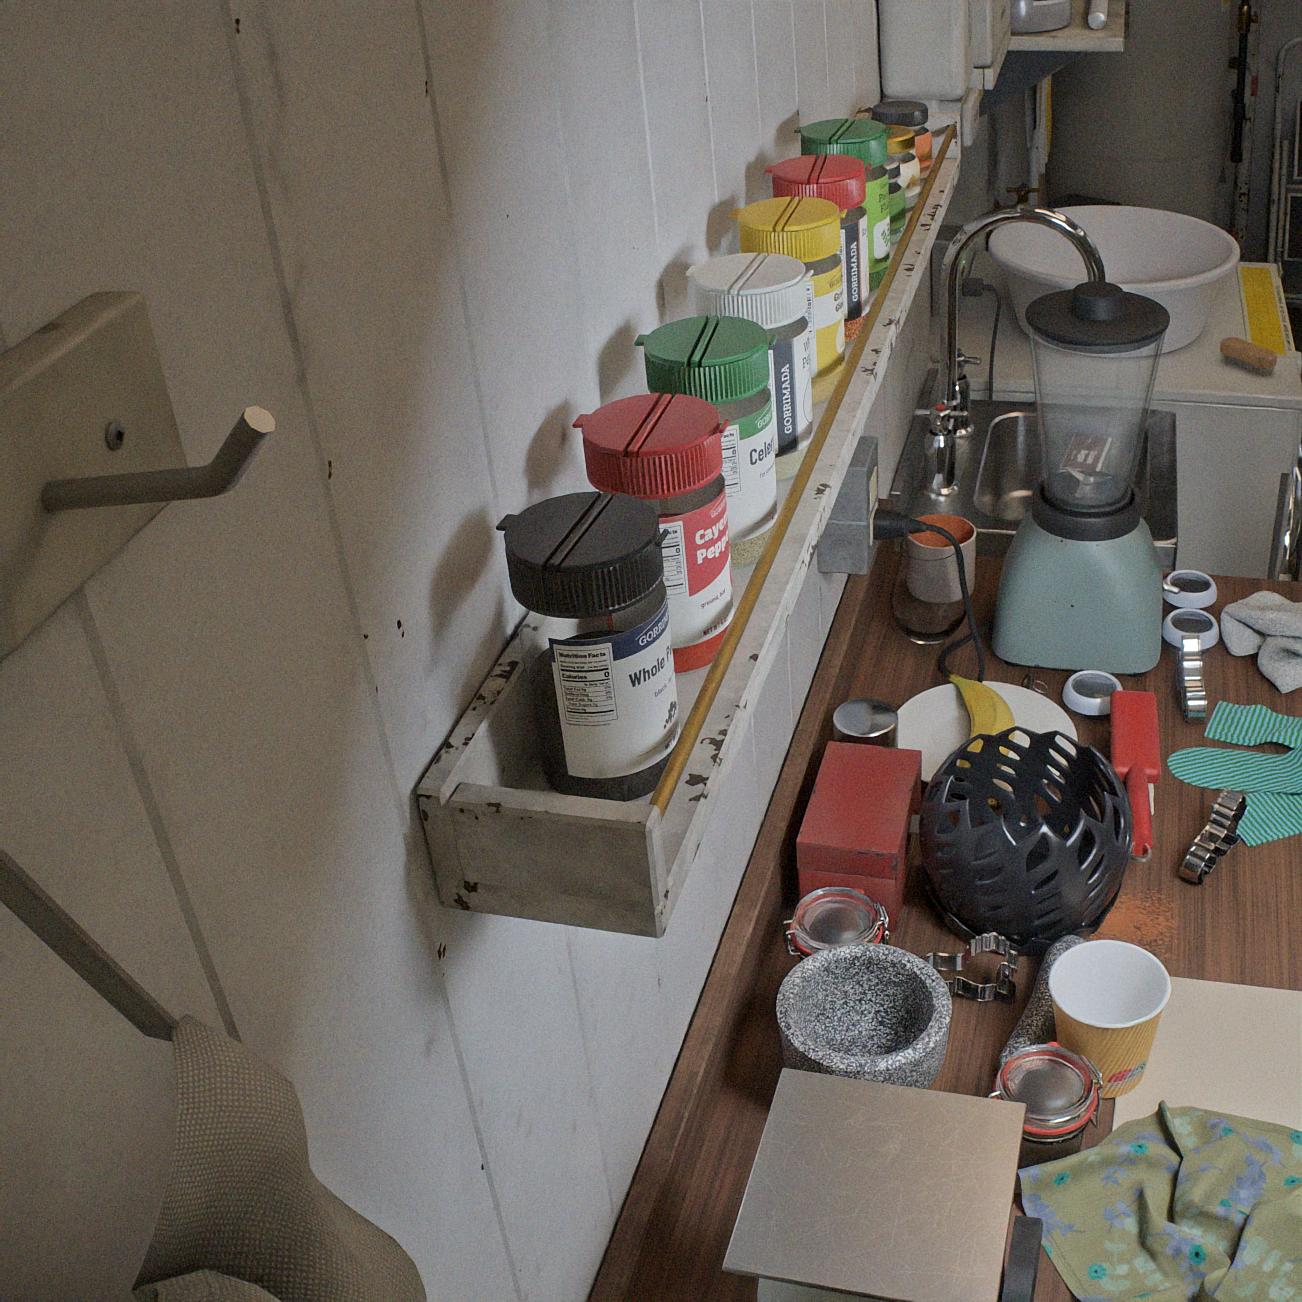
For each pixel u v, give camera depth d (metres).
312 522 0.538
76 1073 0.432
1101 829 1.184
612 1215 1.001
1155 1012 1.055
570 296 0.763
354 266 0.547
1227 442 2.194
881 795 1.299
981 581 1.737
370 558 0.583
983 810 1.350
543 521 0.650
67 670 0.414
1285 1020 1.149
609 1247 0.984
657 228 0.892
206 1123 0.365
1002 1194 0.828
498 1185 0.781
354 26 0.526
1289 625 1.499
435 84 0.593
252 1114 0.373
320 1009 0.577
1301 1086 1.094
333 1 0.510
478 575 0.685
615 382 0.843
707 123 0.973
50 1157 0.422
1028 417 2.152
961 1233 0.811
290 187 0.499
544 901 0.649
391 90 0.559
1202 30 3.716
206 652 0.481
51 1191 0.423
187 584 0.467
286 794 0.538
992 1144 0.858
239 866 0.512
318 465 0.542
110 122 0.404
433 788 0.633
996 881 1.194
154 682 0.455
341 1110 0.601
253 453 0.341
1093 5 2.020
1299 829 1.327
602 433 0.716
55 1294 0.427
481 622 0.694
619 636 0.636
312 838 0.560
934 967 1.200
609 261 0.814
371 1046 0.622
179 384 0.452
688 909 1.111
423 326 0.607
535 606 0.636
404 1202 0.667
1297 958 1.203
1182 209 3.987
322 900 0.571
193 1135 0.363
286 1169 0.384
